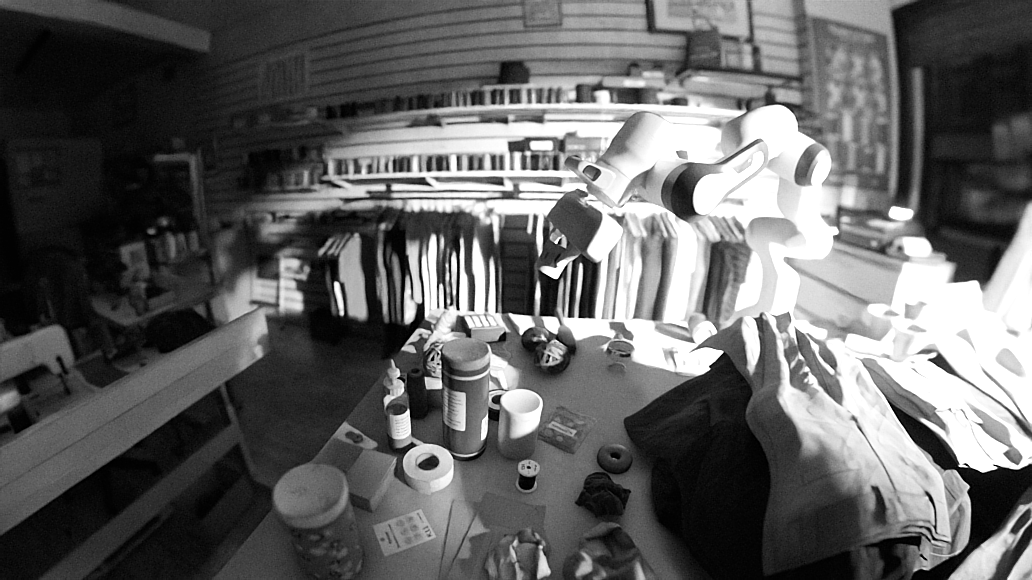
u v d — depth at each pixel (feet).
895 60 3.548
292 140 8.470
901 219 3.062
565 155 6.291
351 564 1.030
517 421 1.685
